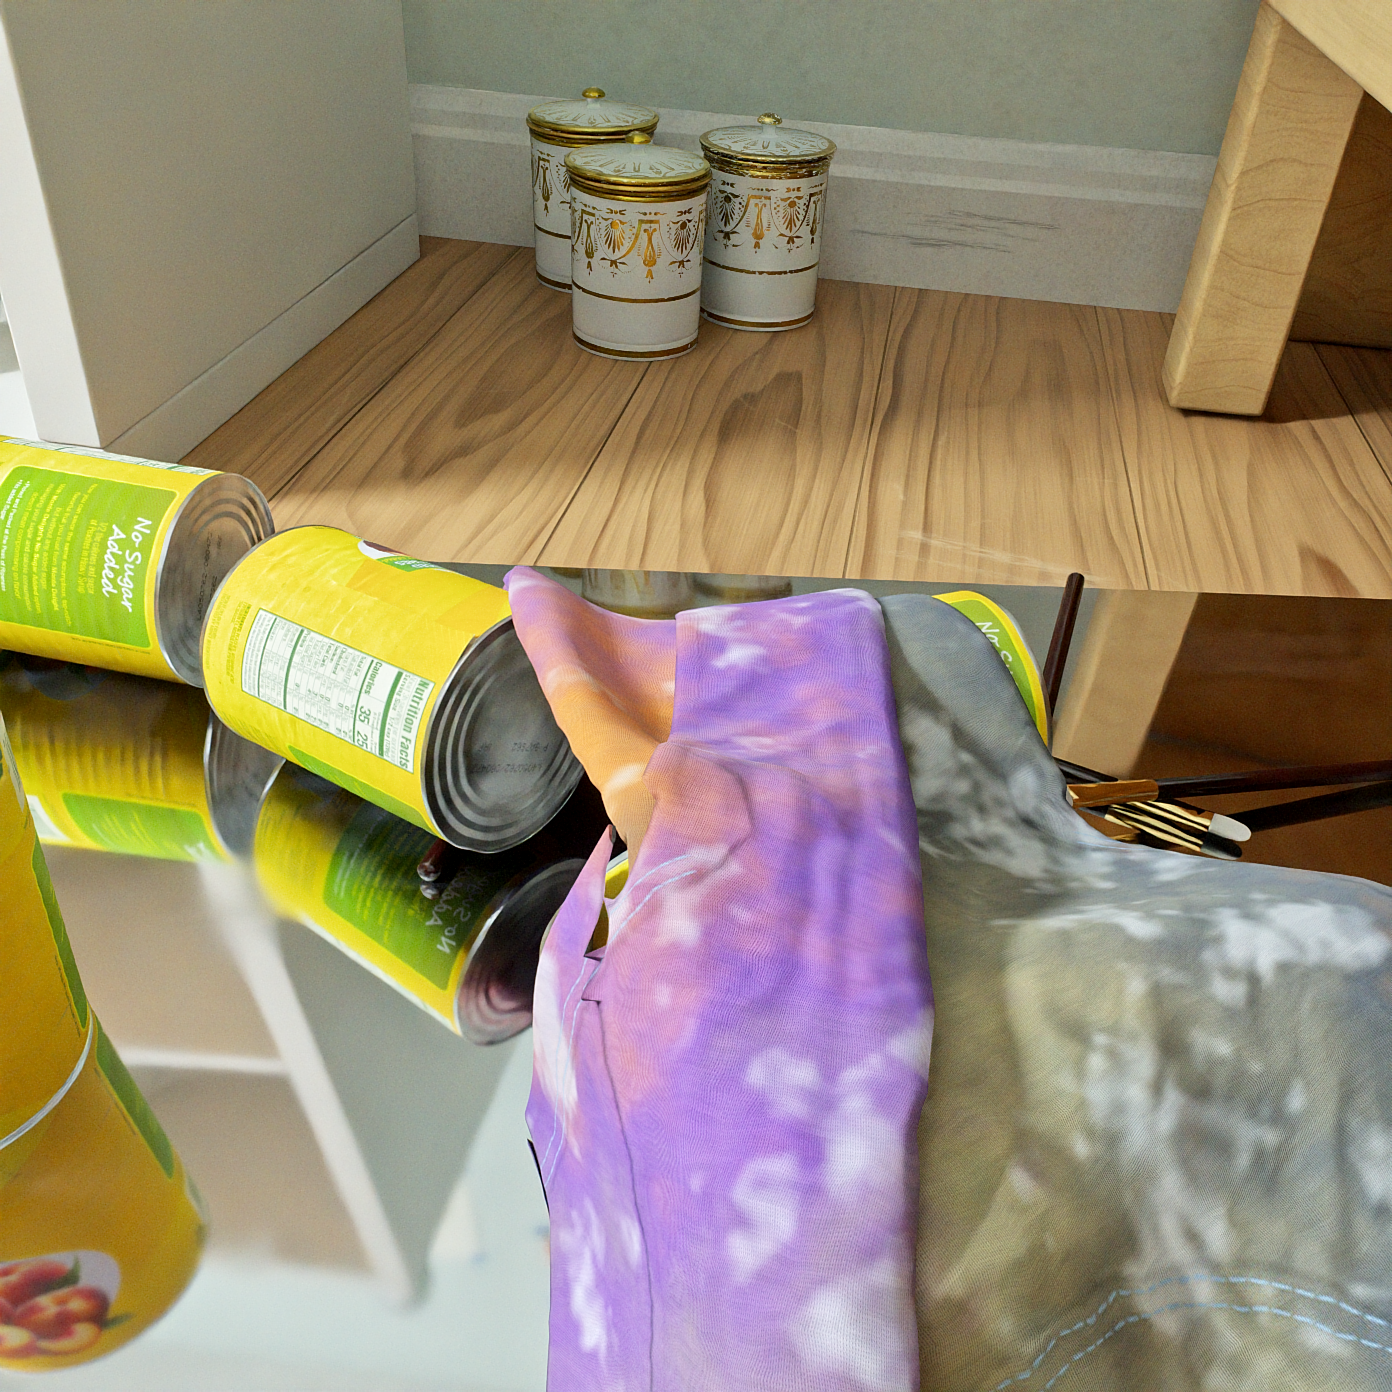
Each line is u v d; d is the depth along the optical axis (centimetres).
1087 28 81.5
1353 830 44.9
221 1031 35.6
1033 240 87.3
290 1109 33.7
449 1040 35.7
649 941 25.9
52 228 52.0
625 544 59.0
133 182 56.7
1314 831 44.8
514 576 38.4
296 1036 35.6
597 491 63.1
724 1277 22.7
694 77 86.8
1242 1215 26.4
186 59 59.4
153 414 60.6
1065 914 30.9
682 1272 23.7
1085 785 43.7
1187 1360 25.0
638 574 56.6
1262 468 68.8
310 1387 28.2
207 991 36.7
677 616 39.2
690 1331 23.3
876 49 84.1
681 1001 25.0
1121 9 80.7
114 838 41.6
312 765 40.8
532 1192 32.1
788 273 80.2
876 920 26.5
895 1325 21.8
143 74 56.4
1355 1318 25.6
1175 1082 26.8
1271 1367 25.3
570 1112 29.3
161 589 43.9
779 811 28.0
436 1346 29.0
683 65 86.5
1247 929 29.6
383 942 38.5
